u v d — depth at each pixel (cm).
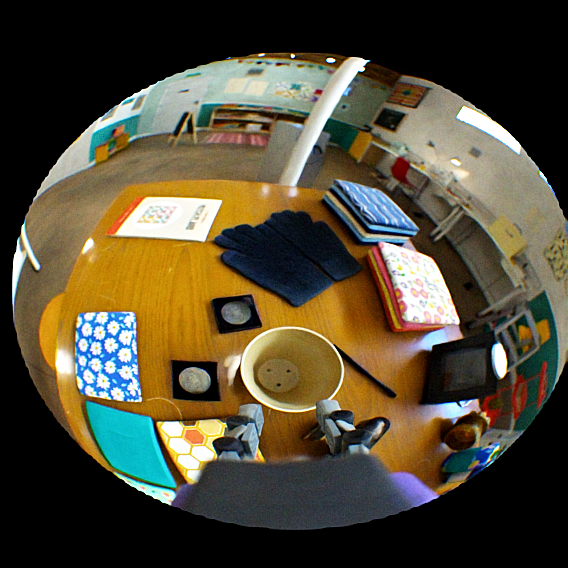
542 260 113.6
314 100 288.3
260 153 258.3
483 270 212.6
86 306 21.0
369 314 35.0
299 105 303.2
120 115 114.0
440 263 207.2
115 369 17.6
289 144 132.7
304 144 107.9
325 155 337.0
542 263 114.3
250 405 11.3
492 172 149.1
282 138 134.4
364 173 325.5
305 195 52.7
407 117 244.6
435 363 30.1
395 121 280.0
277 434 20.4
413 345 33.9
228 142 272.5
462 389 22.5
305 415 22.8
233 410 21.0
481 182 177.6
